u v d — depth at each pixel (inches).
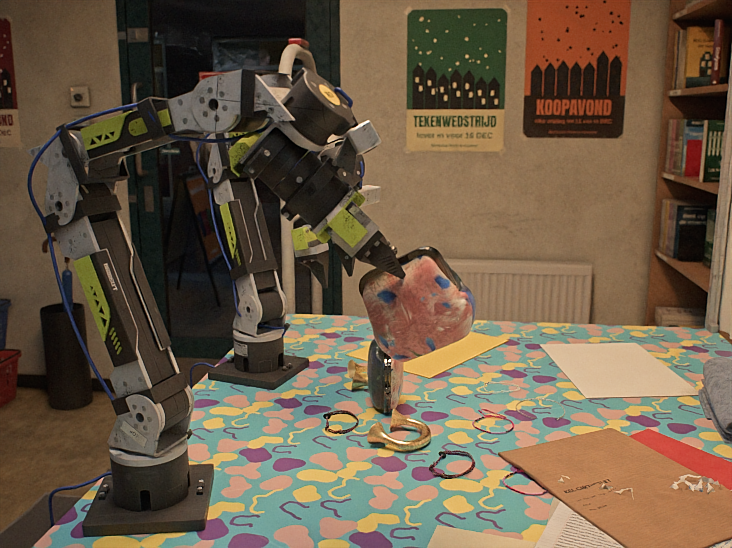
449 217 126.00
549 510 34.87
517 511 34.81
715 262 62.41
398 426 44.51
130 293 33.48
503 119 121.12
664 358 56.57
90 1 126.08
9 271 139.80
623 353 57.58
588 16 115.76
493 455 40.63
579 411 46.57
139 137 29.78
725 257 62.62
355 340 61.55
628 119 118.45
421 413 46.44
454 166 123.97
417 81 121.64
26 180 135.13
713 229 103.62
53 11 127.35
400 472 38.75
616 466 38.76
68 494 103.43
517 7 116.97
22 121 132.67
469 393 49.74
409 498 36.09
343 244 27.68
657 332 63.36
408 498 36.09
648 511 34.20
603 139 119.69
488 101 120.80
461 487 37.14
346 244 27.69
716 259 62.34
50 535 32.74
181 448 34.35
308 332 63.85
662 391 49.58
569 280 121.90
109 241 33.25
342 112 27.23
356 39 121.51
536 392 49.84
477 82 120.37
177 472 34.22
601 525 33.15
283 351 53.40
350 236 26.07
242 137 30.24
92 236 32.26
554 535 32.60
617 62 116.70
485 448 41.49
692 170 107.68
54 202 32.37
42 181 134.74
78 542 32.23
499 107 120.78
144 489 33.45
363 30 121.03
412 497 36.19
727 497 35.34
